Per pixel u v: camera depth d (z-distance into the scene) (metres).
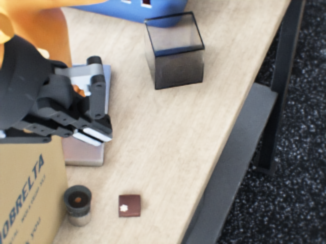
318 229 2.109
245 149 1.864
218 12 1.366
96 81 0.624
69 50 1.115
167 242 1.103
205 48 1.317
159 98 1.254
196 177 1.167
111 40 1.326
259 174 2.210
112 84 1.270
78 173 1.169
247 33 1.337
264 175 2.208
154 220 1.123
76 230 1.113
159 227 1.117
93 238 1.106
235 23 1.351
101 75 0.628
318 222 2.121
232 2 1.380
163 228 1.116
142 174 1.169
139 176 1.167
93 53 1.308
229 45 1.321
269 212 2.138
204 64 1.296
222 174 1.822
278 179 2.201
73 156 1.169
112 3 1.321
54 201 1.063
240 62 1.299
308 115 2.333
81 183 1.159
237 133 1.891
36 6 1.000
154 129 1.218
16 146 0.878
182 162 1.182
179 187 1.156
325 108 2.349
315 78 2.417
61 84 0.619
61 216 1.110
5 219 0.904
